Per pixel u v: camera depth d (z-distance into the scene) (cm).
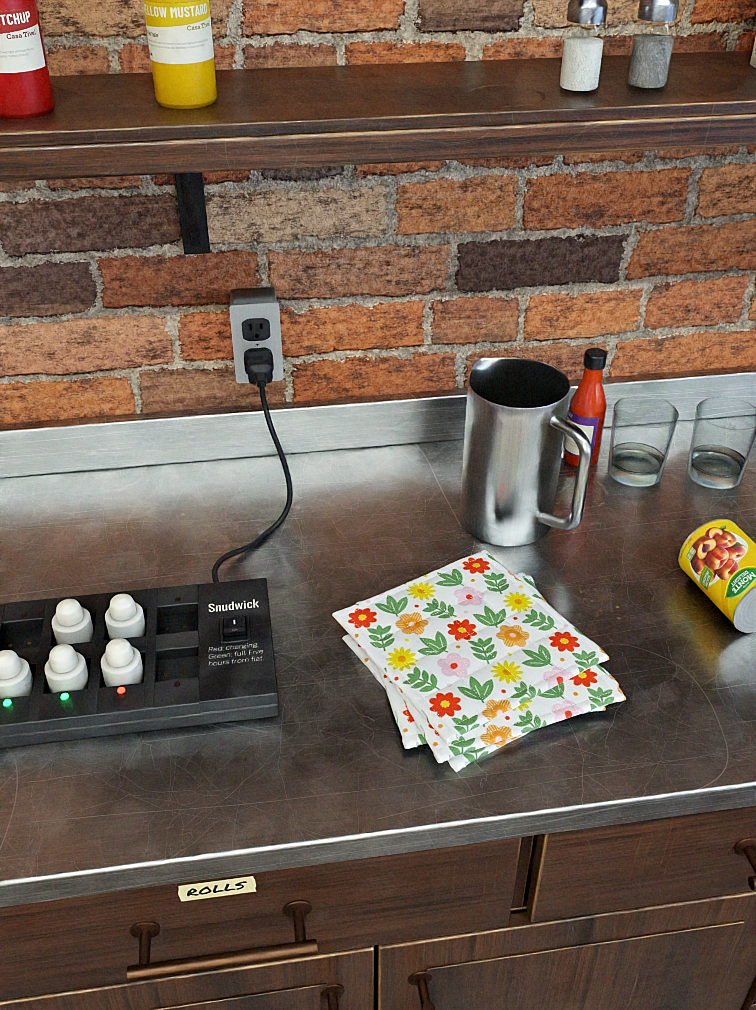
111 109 92.9
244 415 128.0
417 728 93.5
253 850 84.8
